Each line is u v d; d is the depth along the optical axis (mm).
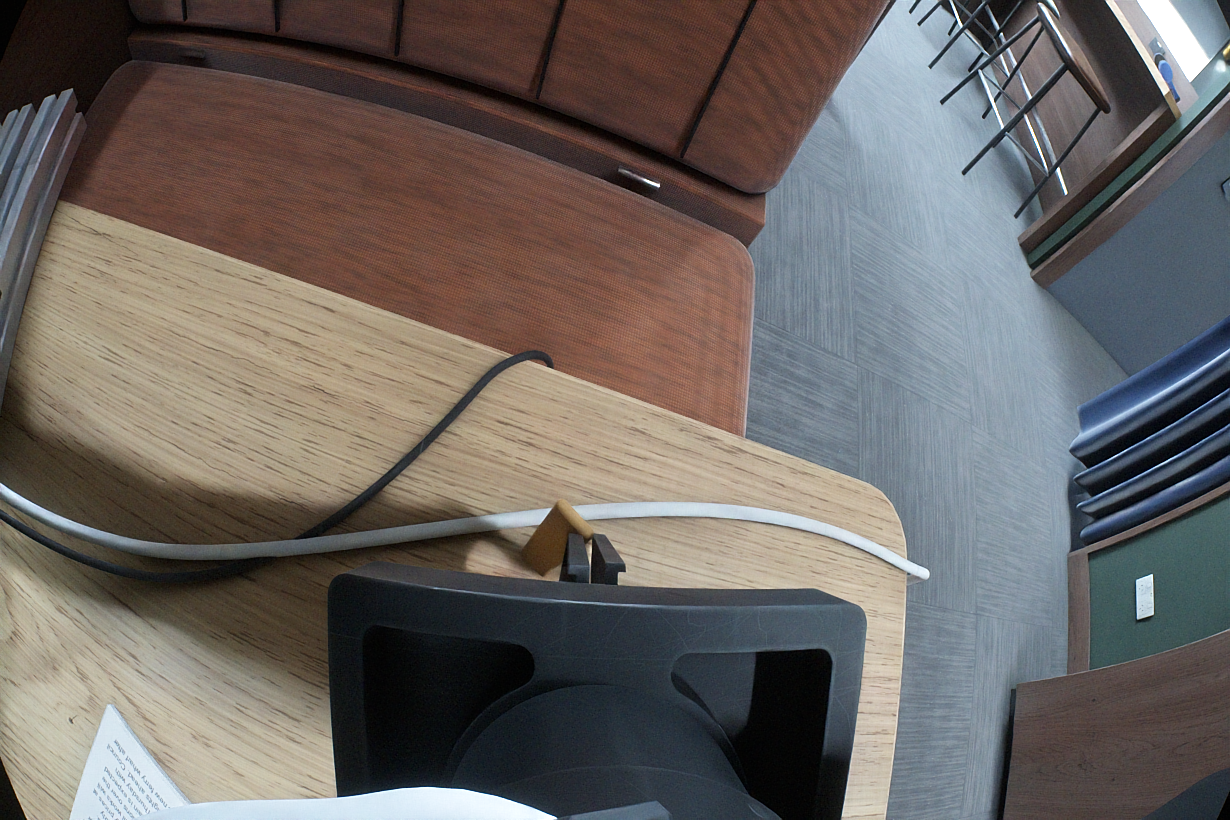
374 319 280
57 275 210
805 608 94
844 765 92
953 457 1425
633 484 298
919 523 1310
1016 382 1663
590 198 696
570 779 53
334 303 275
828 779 92
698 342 675
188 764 179
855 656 94
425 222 606
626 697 85
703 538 301
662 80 619
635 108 658
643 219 712
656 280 681
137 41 544
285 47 621
